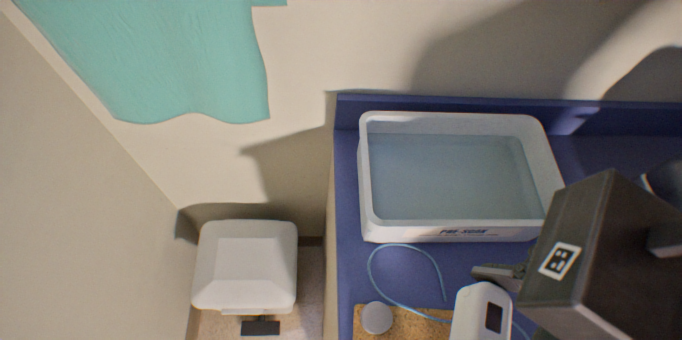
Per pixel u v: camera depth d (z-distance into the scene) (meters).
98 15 0.416
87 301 0.699
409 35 0.559
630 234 0.131
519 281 0.260
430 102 0.678
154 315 0.999
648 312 0.120
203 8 0.402
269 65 0.609
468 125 0.666
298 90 0.668
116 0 0.407
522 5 0.515
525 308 0.137
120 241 0.818
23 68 0.540
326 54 0.591
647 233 0.133
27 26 0.526
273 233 1.050
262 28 0.540
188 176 0.966
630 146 0.786
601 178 0.144
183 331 1.228
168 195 1.072
